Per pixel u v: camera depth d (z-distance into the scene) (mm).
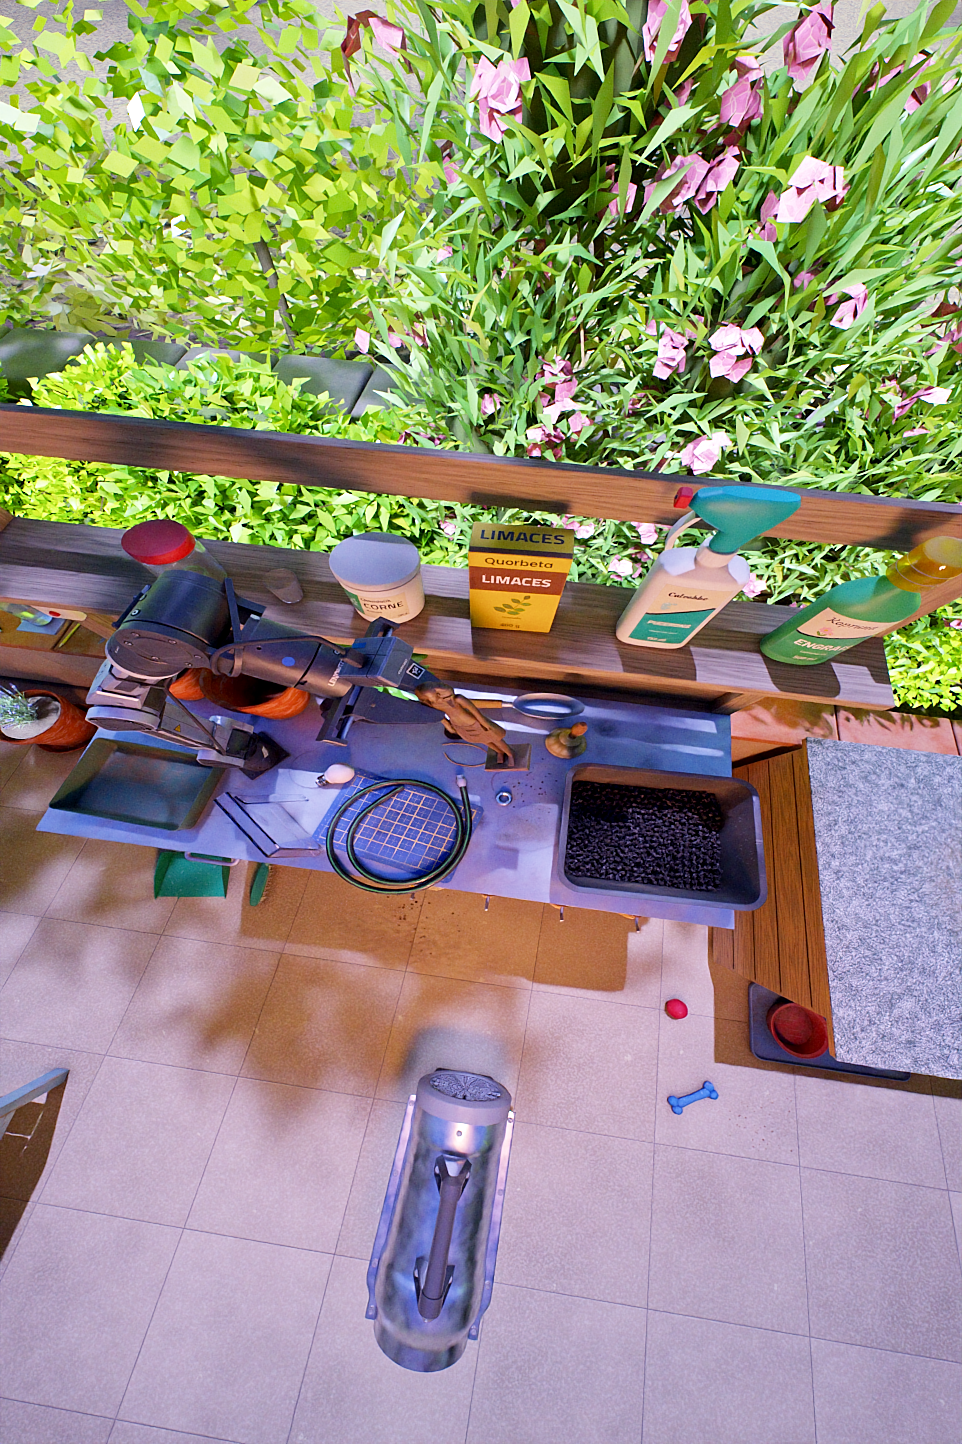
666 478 431
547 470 435
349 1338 1114
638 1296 1154
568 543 445
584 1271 1171
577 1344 1117
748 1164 1266
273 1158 1251
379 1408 1068
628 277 799
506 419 901
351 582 493
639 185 709
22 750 1729
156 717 502
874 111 475
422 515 1268
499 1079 1335
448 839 829
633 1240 1197
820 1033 1367
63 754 1726
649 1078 1343
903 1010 910
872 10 520
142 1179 1227
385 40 537
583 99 557
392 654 319
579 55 454
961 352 750
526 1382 1090
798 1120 1309
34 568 614
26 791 1664
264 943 1471
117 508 1320
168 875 1551
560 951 1479
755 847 717
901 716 1327
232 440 451
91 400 1185
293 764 886
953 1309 1156
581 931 1505
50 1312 1122
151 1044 1353
